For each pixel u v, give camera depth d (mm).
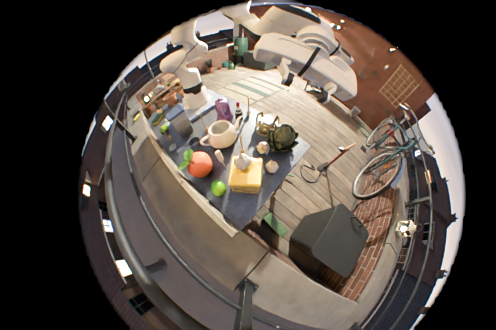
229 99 530
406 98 689
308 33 57
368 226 959
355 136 1879
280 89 1908
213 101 493
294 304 422
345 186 1525
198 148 432
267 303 411
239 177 327
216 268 424
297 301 428
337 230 695
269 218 948
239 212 400
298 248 1242
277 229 933
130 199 1006
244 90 1765
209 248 441
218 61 1838
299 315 406
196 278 256
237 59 1999
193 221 456
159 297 96
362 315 411
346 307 432
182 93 469
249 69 2119
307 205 1374
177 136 434
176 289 886
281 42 75
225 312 925
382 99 1274
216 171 422
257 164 345
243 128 486
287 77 110
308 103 1896
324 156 1590
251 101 1686
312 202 1392
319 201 1409
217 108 393
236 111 436
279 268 462
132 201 1011
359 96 1680
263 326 926
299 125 1674
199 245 436
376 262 606
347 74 110
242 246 465
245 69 2102
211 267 421
